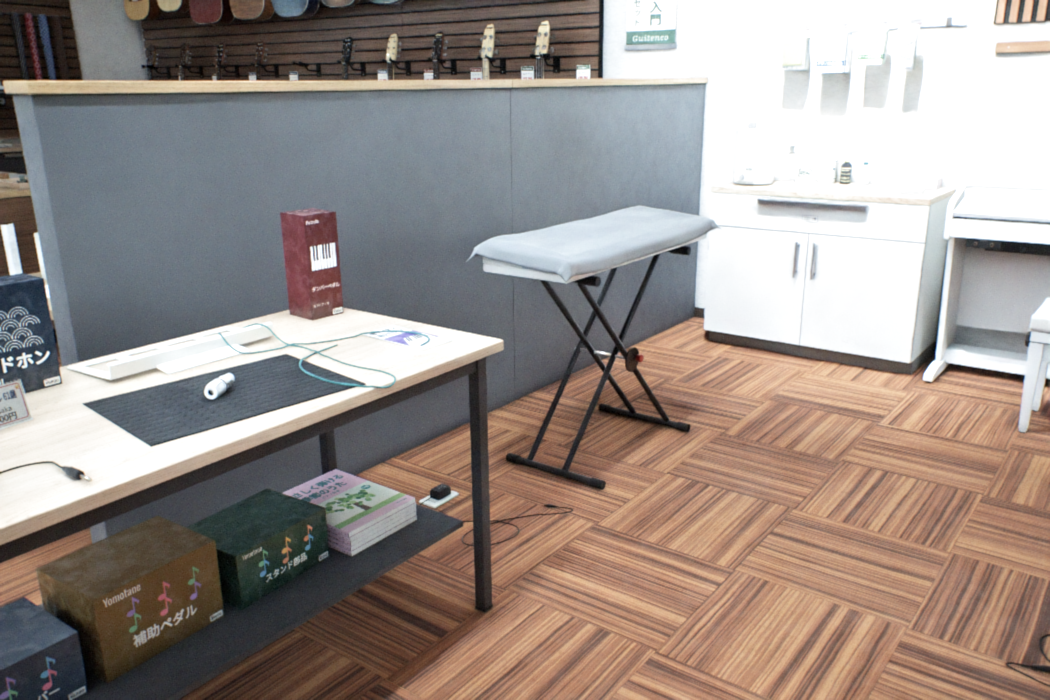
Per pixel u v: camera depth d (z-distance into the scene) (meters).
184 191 2.371
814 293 4.146
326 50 6.295
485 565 2.232
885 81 4.165
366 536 2.145
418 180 3.073
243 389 1.757
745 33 4.501
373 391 1.764
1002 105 3.909
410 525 2.257
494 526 2.702
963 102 3.995
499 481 3.005
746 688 1.977
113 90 2.166
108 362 1.950
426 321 3.228
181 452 1.468
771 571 2.441
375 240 2.956
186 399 1.706
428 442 3.339
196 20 6.731
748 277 4.323
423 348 2.011
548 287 2.899
